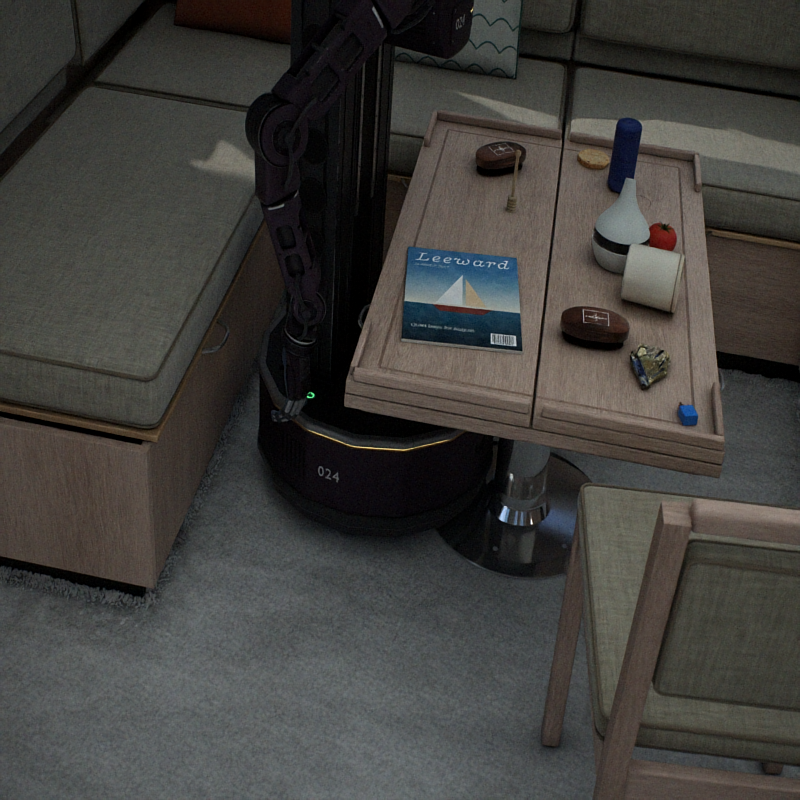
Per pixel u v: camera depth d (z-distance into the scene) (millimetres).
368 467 2288
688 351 2034
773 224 2743
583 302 2128
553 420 1859
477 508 2505
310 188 2202
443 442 2304
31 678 2096
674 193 2483
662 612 1320
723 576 1277
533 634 2269
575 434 1864
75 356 2030
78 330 2083
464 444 2349
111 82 2900
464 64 3068
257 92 2900
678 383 1960
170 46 3081
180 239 2347
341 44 1863
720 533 1254
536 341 2021
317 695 2117
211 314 2283
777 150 2889
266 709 2085
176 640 2188
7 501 2149
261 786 1965
